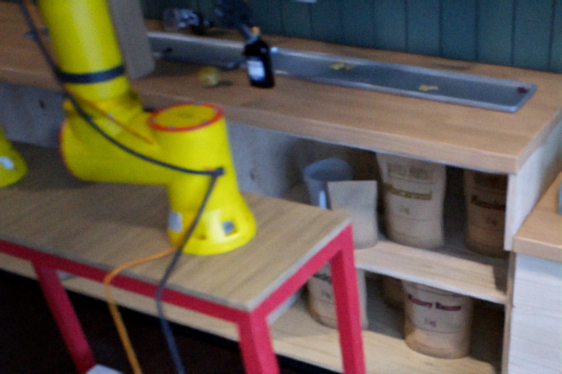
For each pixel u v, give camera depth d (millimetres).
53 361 2312
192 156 1094
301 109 1590
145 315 2454
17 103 2135
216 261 1174
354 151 2175
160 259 1179
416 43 1871
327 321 2231
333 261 1334
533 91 1651
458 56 1846
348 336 1447
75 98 1070
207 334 2371
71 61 1030
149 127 1088
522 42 1757
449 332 2058
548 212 1593
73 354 1985
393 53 1901
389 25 1870
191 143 1081
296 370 2277
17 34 2074
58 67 1067
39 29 1027
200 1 2060
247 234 1219
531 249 1514
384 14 1857
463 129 1500
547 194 1660
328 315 2206
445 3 1774
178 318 2294
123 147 1072
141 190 1372
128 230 1253
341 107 1599
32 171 1441
